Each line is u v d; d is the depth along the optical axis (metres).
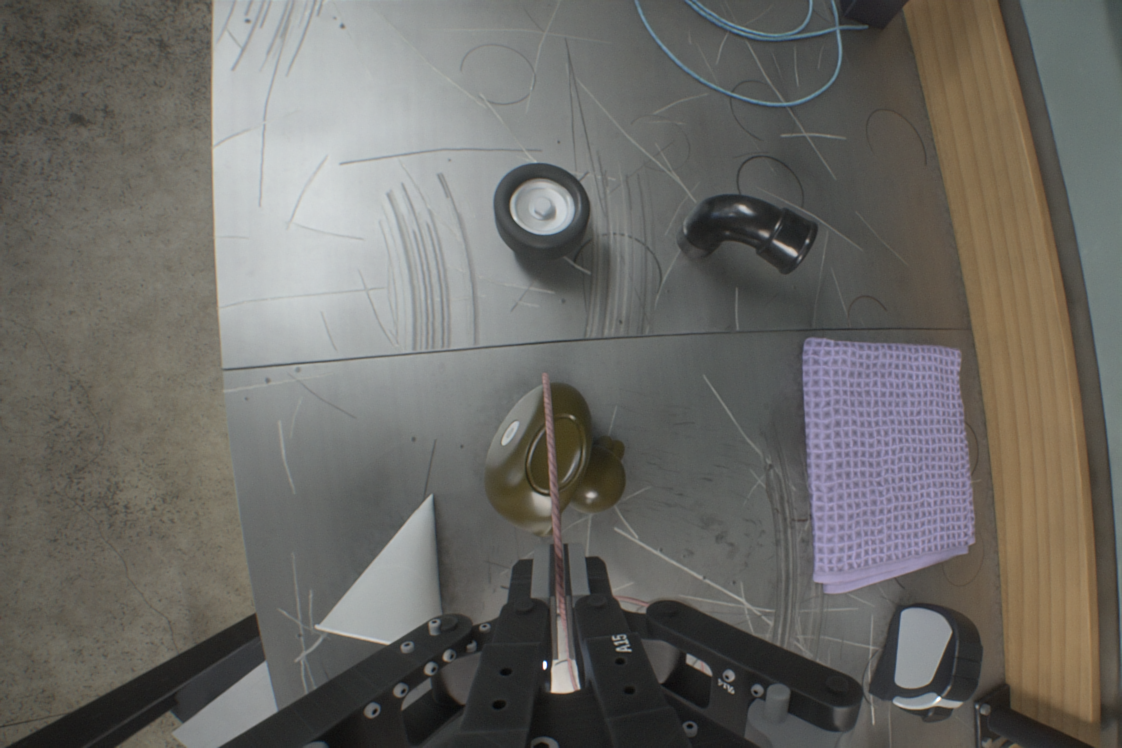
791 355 0.390
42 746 0.300
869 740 0.407
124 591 0.771
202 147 0.852
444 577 0.279
